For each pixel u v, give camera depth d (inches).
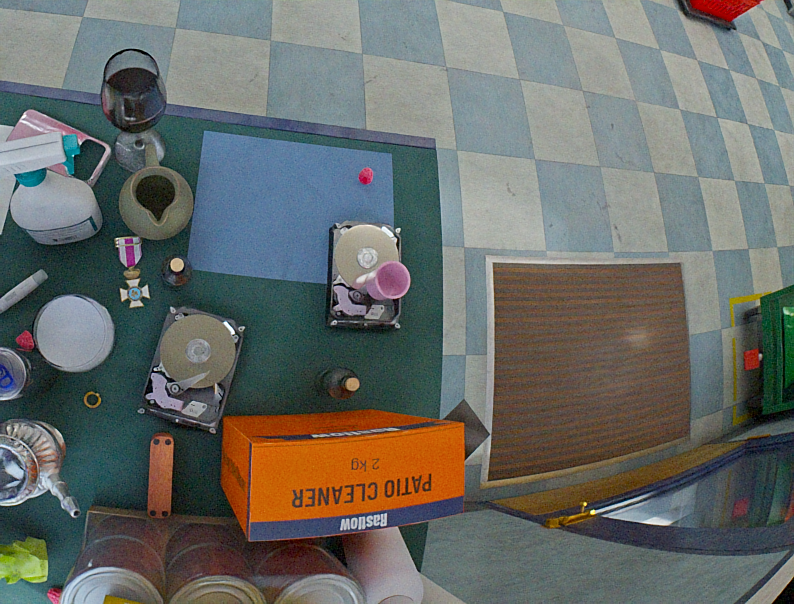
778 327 32.19
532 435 38.30
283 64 61.06
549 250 48.72
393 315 24.66
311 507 13.18
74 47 62.02
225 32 63.32
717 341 39.75
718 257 45.71
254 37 62.99
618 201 51.22
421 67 61.12
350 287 25.26
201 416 22.31
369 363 23.73
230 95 58.87
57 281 26.02
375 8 65.74
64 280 26.06
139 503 20.26
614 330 42.91
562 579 15.00
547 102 58.65
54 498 20.23
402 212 27.96
